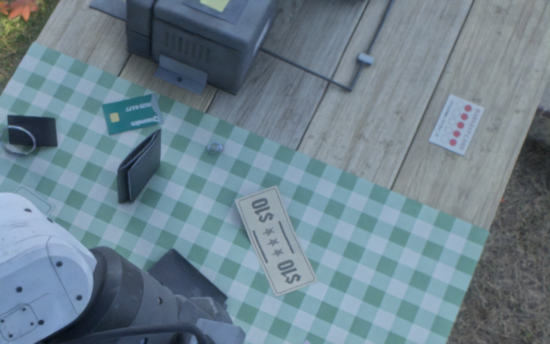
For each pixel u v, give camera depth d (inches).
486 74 40.61
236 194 39.11
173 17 36.81
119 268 19.32
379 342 36.66
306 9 42.14
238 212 38.83
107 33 42.14
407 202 38.67
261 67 41.20
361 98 40.45
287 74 41.02
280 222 38.41
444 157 39.32
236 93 40.63
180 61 40.14
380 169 39.25
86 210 39.14
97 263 19.35
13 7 77.82
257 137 40.00
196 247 38.37
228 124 40.27
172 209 39.00
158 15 37.20
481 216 38.33
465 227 38.18
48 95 41.14
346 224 38.44
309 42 41.54
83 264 17.27
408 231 38.22
